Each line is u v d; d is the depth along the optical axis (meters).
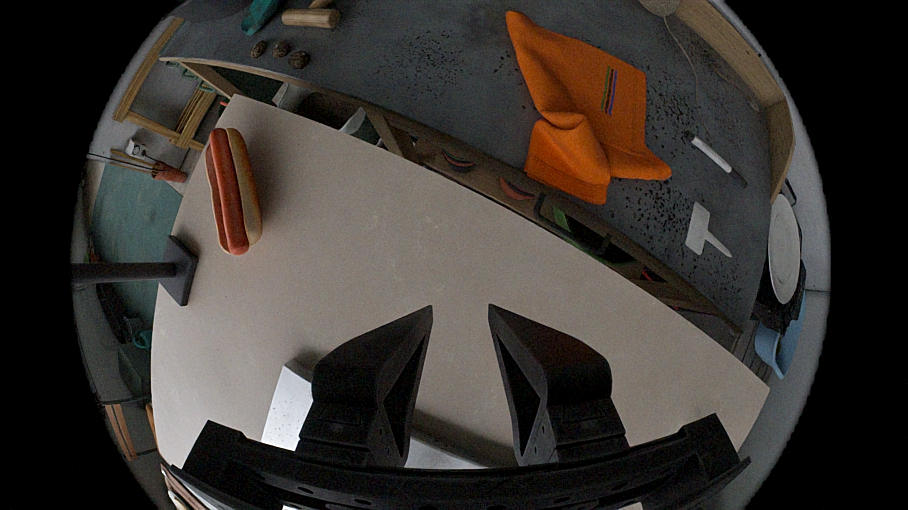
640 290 0.222
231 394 0.231
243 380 0.231
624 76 0.260
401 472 0.056
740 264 0.262
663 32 0.260
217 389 0.232
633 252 0.345
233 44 0.273
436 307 0.226
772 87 0.182
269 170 0.228
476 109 0.268
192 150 1.152
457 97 0.268
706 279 0.264
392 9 0.268
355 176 0.226
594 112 0.258
